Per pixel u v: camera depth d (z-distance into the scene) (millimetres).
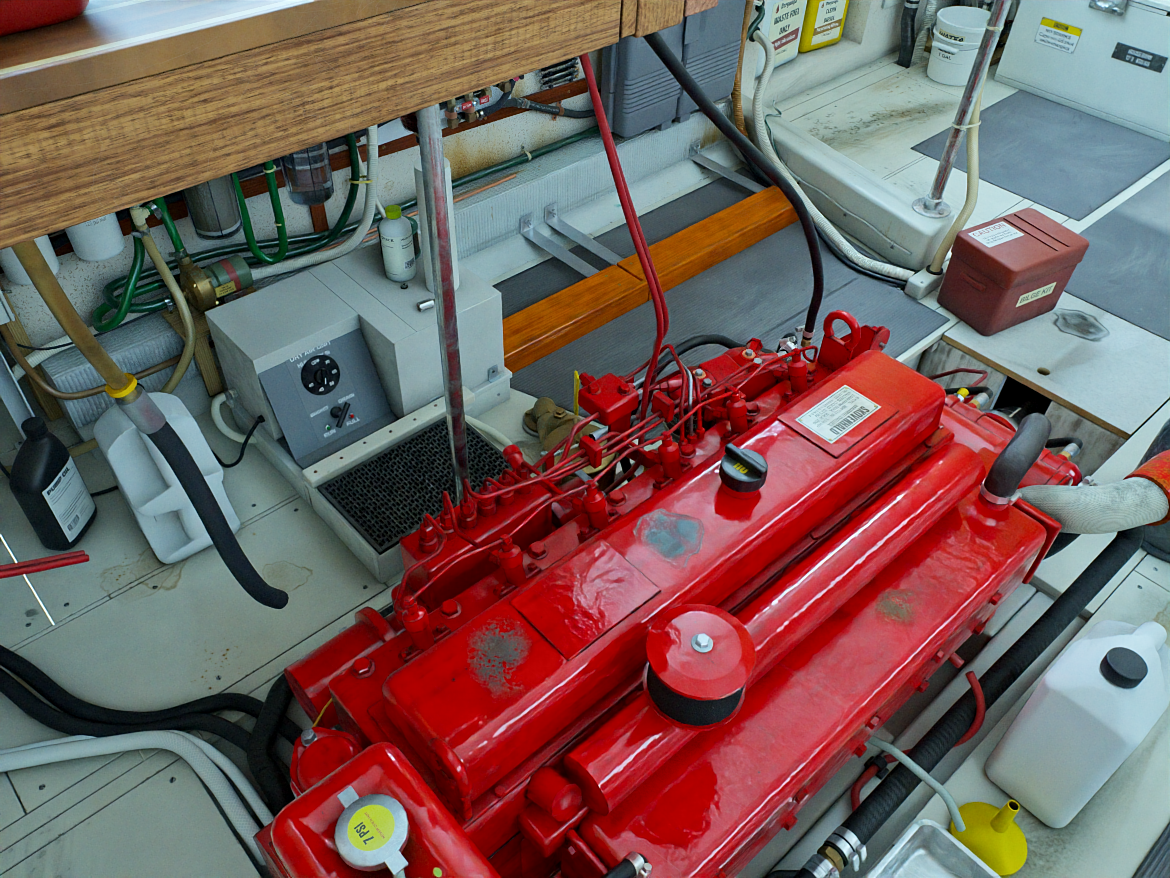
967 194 2171
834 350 1444
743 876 1291
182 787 1341
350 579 1608
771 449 1218
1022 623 1602
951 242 2193
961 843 1259
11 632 1519
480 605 1135
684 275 2244
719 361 1502
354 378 1742
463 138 2204
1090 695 1167
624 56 2242
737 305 2198
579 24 762
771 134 2548
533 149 2376
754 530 1122
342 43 631
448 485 1644
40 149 541
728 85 2543
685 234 2325
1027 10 2963
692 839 984
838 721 1087
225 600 1572
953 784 1372
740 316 2167
